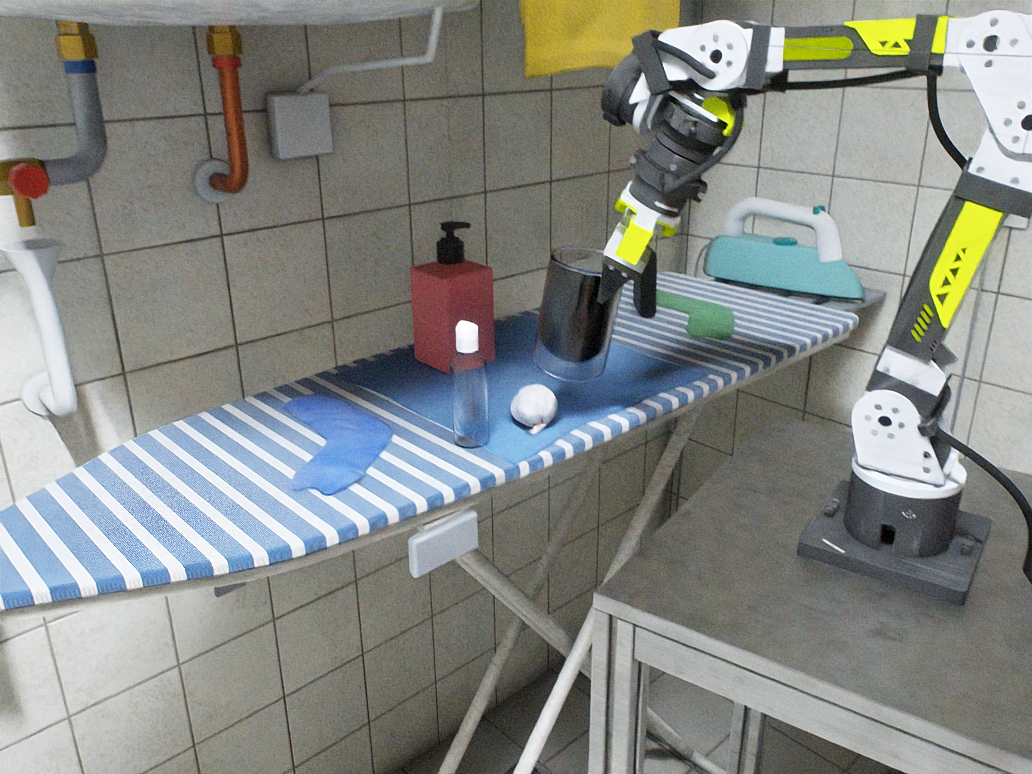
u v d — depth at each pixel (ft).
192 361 3.761
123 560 2.367
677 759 5.458
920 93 4.549
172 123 3.440
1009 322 4.520
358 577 4.746
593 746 2.682
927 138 4.582
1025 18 2.027
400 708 5.258
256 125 3.676
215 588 2.605
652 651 2.434
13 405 3.316
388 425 3.147
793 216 4.776
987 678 2.145
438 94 4.263
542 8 3.437
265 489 2.727
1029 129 2.116
